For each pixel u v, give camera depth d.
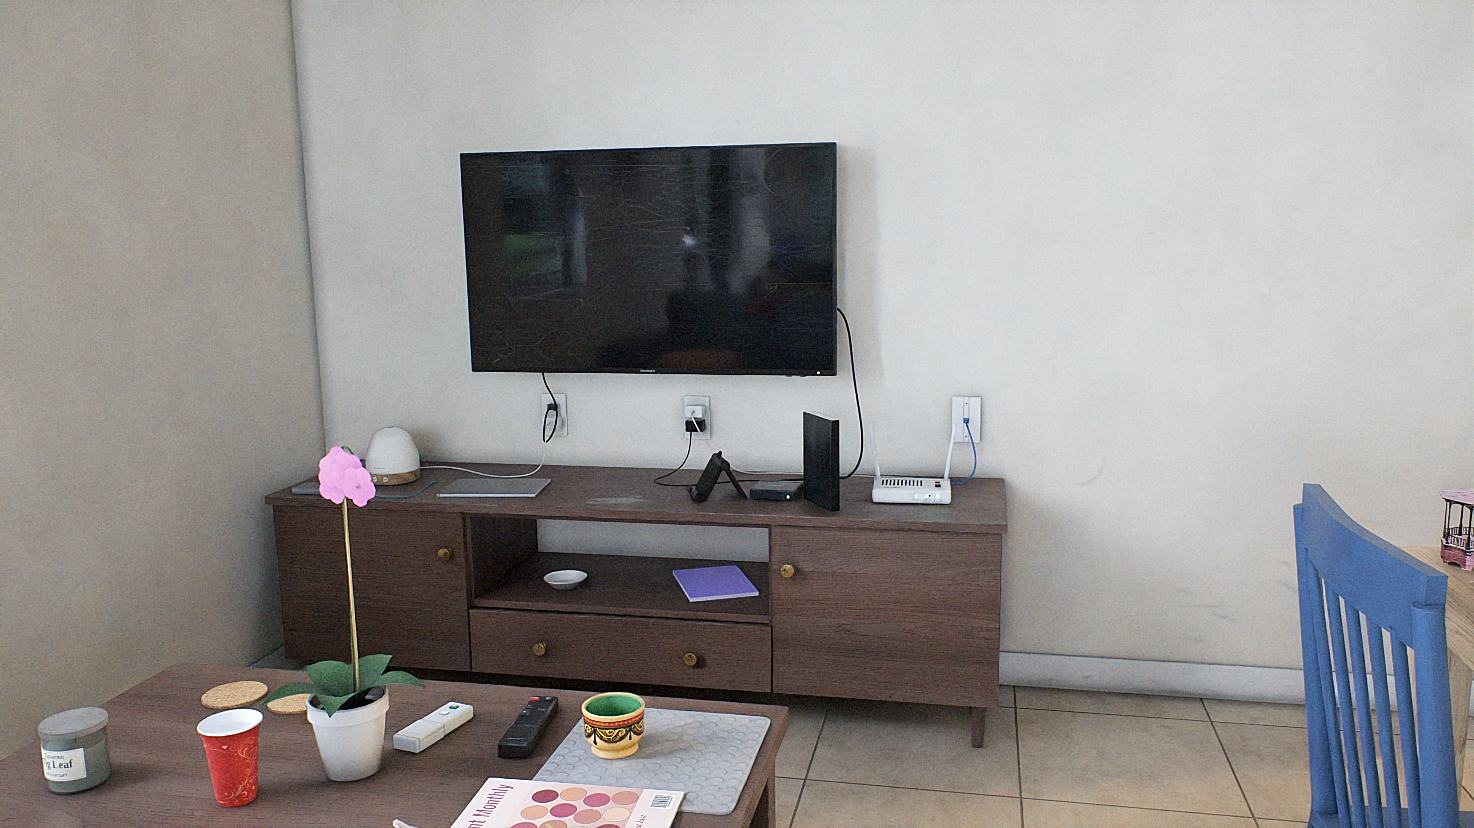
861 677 2.616
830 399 2.968
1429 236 2.616
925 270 2.862
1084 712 2.820
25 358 2.255
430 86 3.048
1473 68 2.542
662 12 2.889
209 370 2.793
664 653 2.707
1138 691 2.922
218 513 2.836
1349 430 2.721
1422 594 1.054
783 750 2.645
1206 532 2.829
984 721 2.636
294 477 3.147
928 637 2.567
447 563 2.786
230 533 2.883
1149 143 2.705
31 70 2.256
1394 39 2.564
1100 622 2.921
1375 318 2.669
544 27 2.957
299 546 2.864
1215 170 2.686
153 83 2.586
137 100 2.538
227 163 2.844
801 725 2.774
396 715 1.800
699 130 2.920
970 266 2.838
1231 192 2.687
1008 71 2.743
